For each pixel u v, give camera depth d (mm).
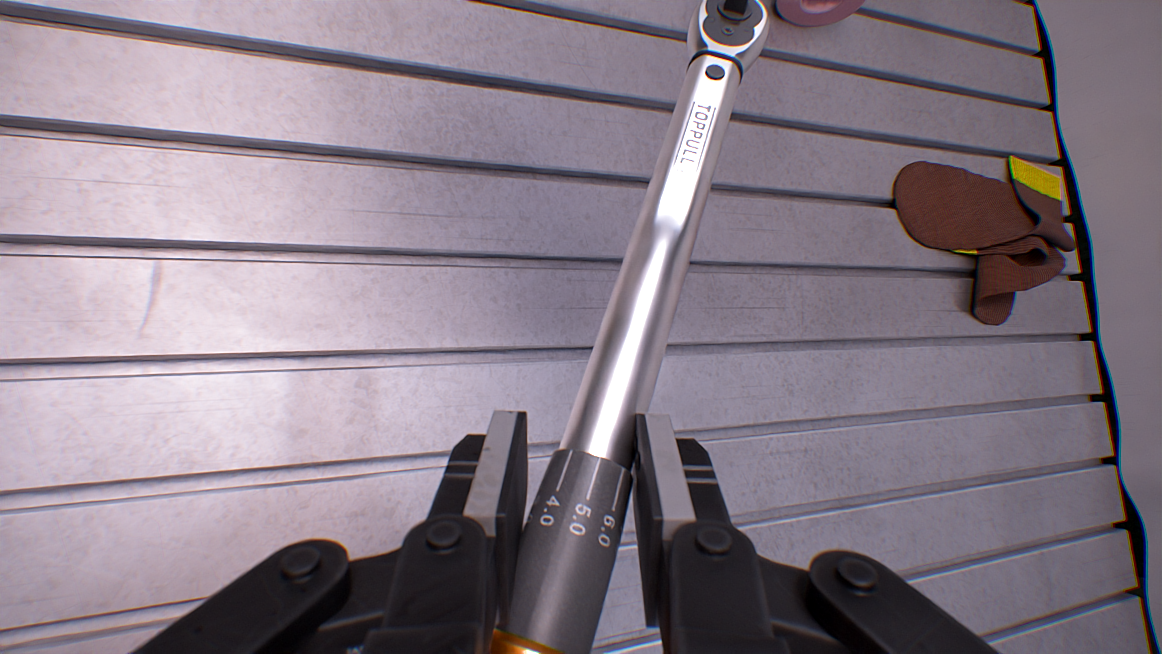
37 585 288
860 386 500
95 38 331
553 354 416
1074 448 590
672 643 77
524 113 422
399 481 355
